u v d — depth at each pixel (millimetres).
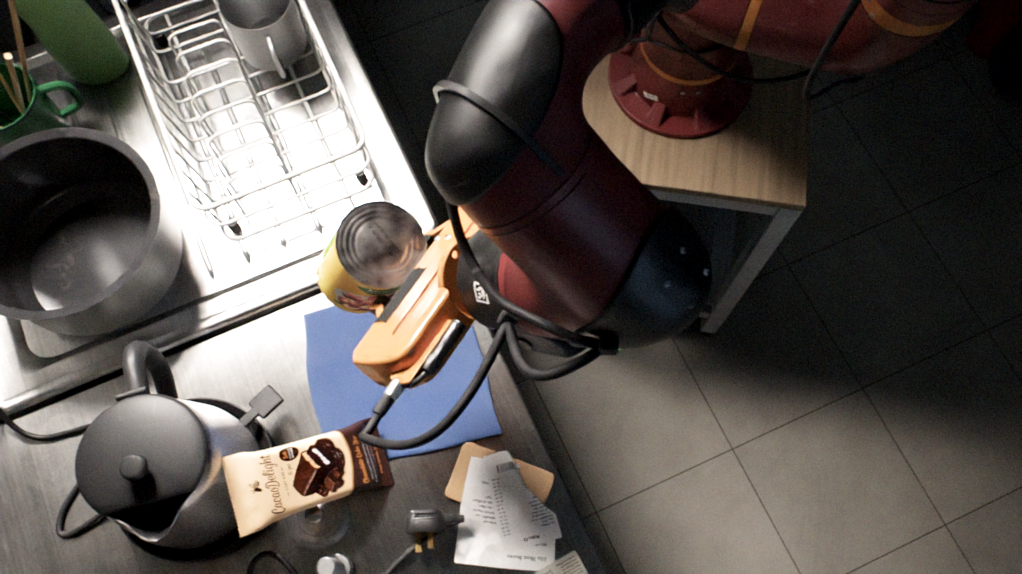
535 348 647
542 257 486
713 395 1800
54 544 935
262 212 1067
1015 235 1913
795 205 1238
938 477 1744
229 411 963
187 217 1064
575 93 461
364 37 2085
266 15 1118
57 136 967
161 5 1158
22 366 999
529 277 517
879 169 1966
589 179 469
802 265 1892
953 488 1737
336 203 1071
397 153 1084
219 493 844
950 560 1693
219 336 1009
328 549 932
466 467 954
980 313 1855
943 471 1748
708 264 521
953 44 2073
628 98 1281
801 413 1787
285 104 1116
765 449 1764
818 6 906
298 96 1120
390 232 735
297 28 1068
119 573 925
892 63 929
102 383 993
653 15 498
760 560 1694
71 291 1030
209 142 994
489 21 467
